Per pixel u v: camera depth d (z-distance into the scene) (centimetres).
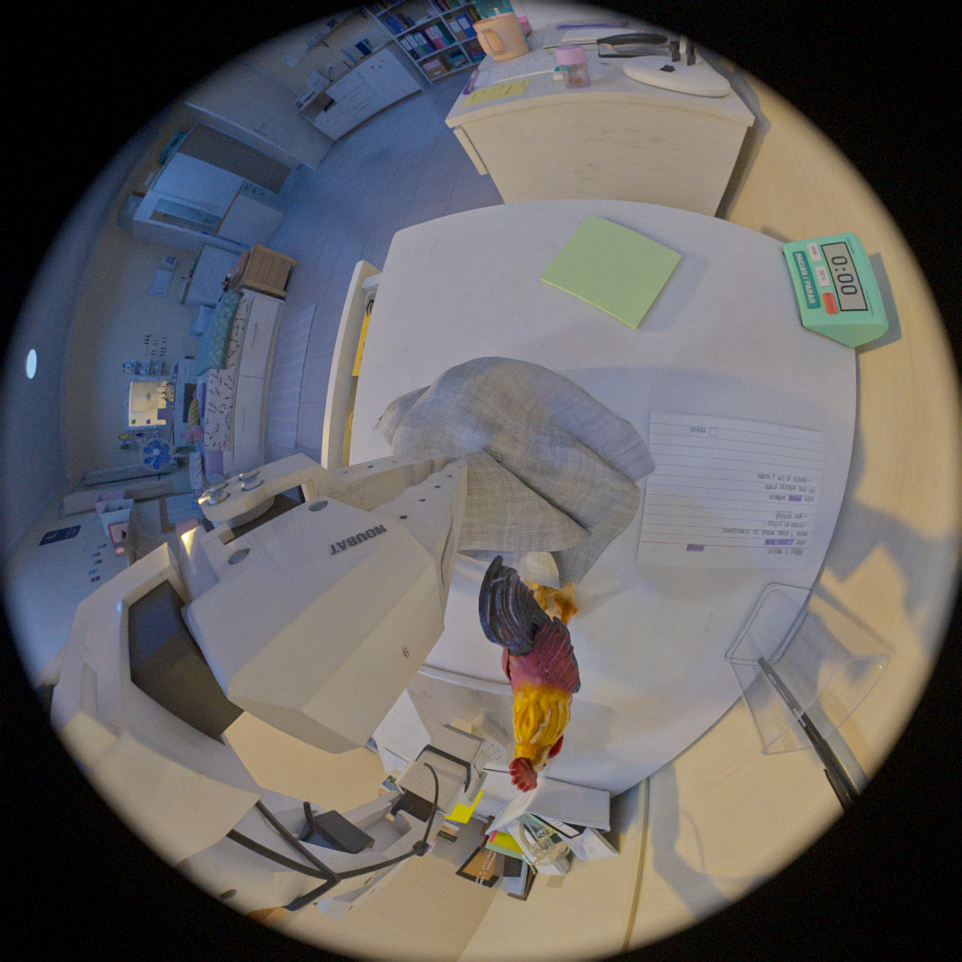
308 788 31.1
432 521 5.8
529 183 26.2
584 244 12.7
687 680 13.5
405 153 91.7
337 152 123.0
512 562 17.2
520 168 22.9
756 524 11.0
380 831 6.9
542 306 15.3
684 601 13.7
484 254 16.1
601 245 12.2
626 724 16.0
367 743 50.4
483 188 79.8
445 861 20.1
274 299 147.7
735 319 9.8
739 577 11.8
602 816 13.1
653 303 12.2
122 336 100.1
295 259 147.1
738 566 11.7
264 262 122.7
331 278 128.8
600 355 14.4
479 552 18.6
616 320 13.5
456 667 22.9
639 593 15.1
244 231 147.4
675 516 13.6
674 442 13.1
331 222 127.3
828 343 6.0
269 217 153.2
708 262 9.5
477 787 16.8
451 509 6.8
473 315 17.4
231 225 127.3
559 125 12.8
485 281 16.5
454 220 16.5
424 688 23.7
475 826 31.8
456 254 17.1
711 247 9.0
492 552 18.0
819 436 7.8
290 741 43.3
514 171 23.8
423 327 19.3
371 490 8.3
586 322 14.3
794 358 8.1
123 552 58.7
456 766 14.5
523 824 18.1
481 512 11.4
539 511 12.2
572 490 13.4
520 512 11.7
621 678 16.0
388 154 97.3
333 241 126.7
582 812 14.3
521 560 16.7
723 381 11.1
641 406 13.8
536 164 21.5
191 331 194.2
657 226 10.4
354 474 8.1
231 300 113.9
